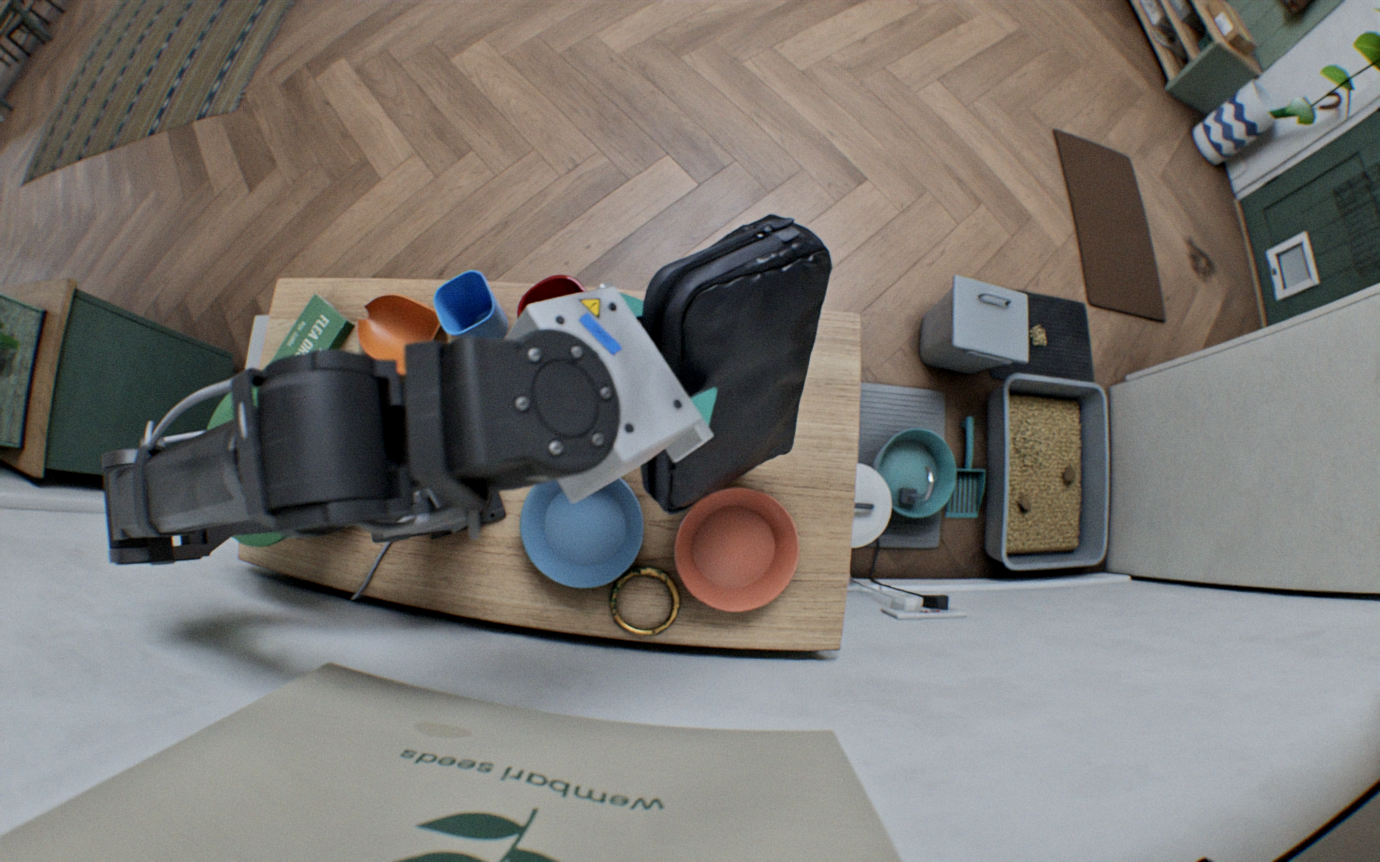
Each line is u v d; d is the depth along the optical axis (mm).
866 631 806
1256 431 831
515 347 208
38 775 95
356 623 549
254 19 1675
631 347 340
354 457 203
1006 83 1630
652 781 228
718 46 1611
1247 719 257
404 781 183
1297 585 632
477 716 277
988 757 329
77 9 1902
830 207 1518
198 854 89
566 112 1559
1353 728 147
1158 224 1560
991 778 294
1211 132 1528
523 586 625
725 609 587
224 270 1473
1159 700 365
